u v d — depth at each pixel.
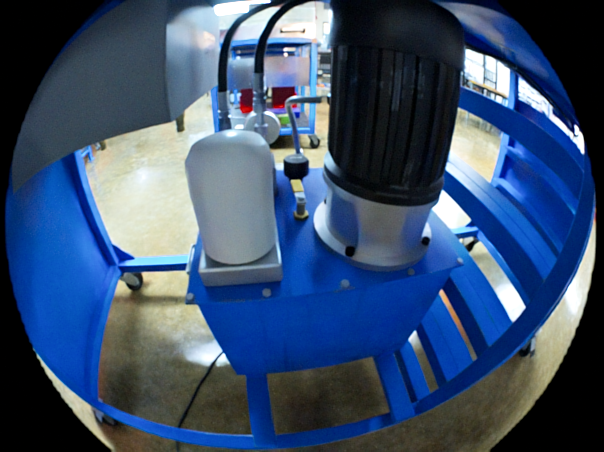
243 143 0.223
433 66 0.179
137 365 0.584
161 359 0.625
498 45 0.351
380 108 0.219
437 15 0.136
